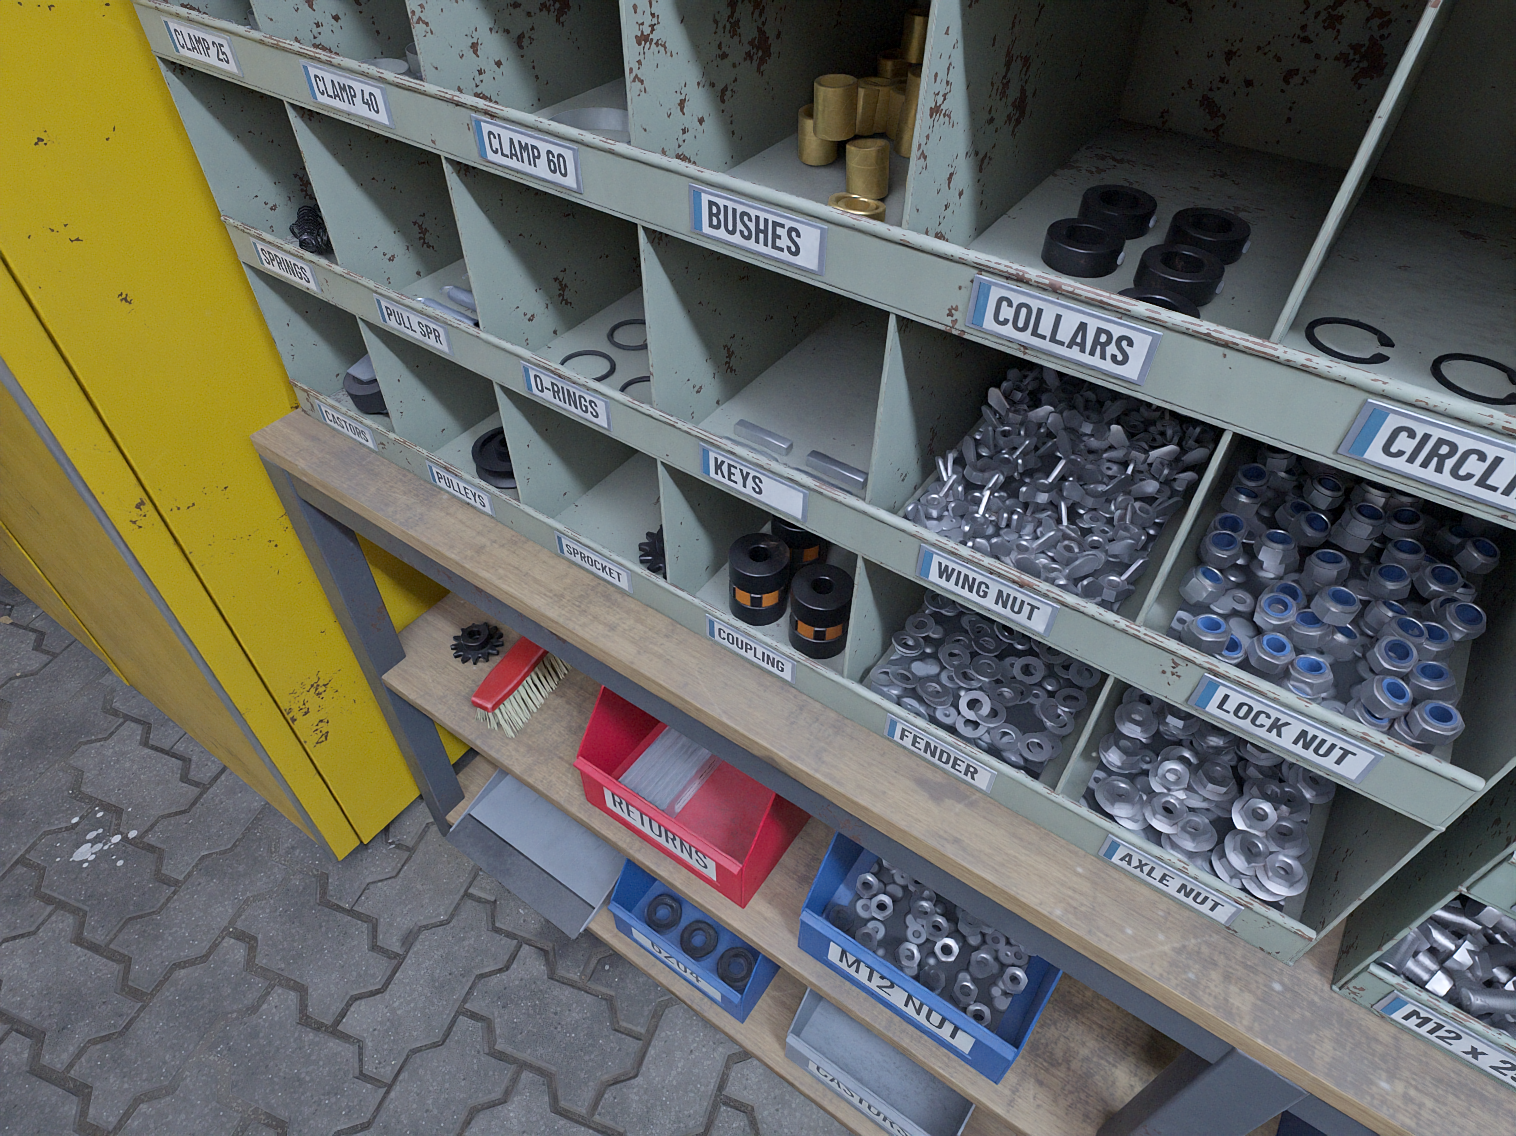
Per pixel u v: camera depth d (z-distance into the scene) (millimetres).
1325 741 399
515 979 1206
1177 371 342
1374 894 500
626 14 393
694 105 454
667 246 484
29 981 1196
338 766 1187
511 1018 1172
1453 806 383
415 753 1157
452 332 617
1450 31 455
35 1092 1105
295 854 1325
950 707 591
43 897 1280
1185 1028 512
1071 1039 783
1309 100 505
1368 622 456
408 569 1142
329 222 632
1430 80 471
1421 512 521
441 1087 1115
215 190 700
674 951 1064
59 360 722
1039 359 373
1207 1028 496
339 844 1257
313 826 1195
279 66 554
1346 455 323
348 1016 1171
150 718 1487
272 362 872
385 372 725
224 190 705
